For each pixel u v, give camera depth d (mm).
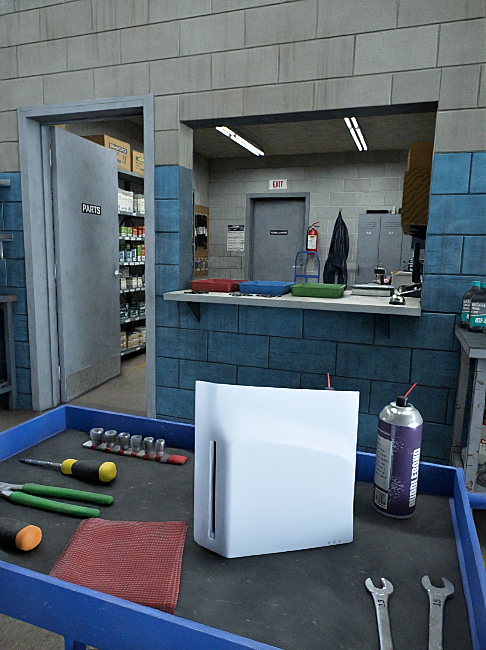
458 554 625
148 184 2935
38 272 3395
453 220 2391
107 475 774
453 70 2295
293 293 2772
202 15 2678
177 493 761
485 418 2297
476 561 534
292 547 620
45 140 3343
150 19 2786
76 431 1007
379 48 2392
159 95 2839
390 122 5411
